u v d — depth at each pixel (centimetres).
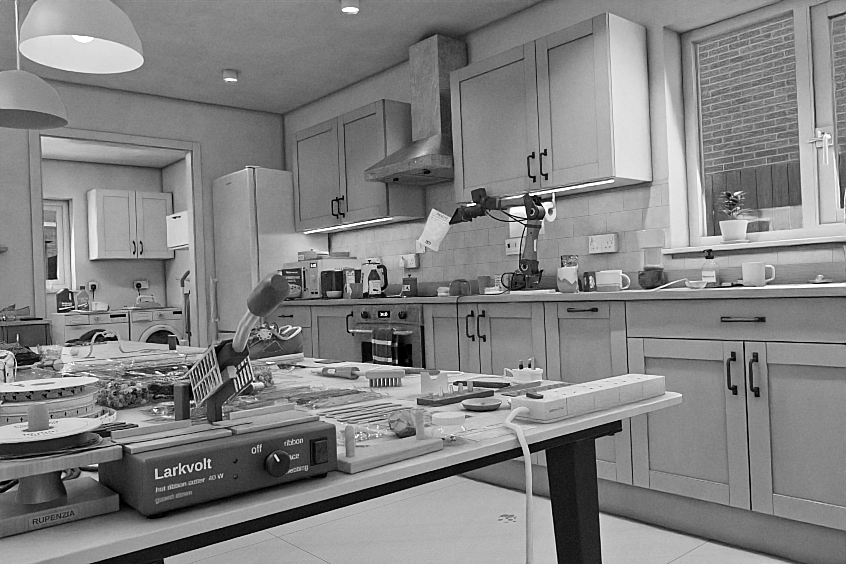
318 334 434.9
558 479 108.7
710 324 240.4
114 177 754.3
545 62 325.0
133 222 734.4
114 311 691.2
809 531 221.7
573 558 107.5
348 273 433.8
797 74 286.2
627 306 265.2
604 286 280.0
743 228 294.9
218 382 63.3
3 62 425.6
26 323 400.4
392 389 126.4
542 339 297.3
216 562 244.3
